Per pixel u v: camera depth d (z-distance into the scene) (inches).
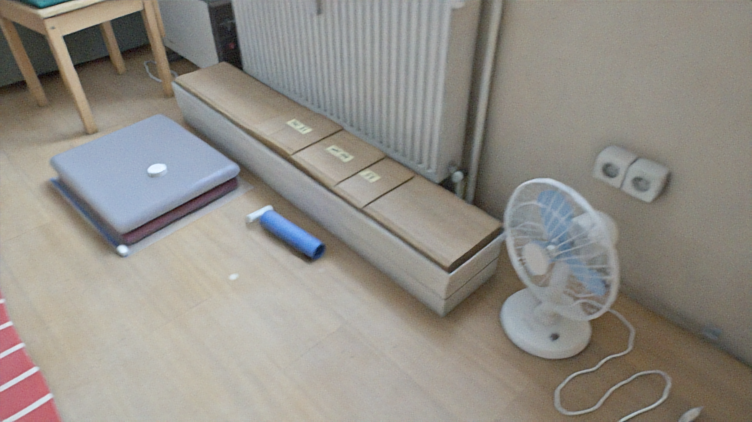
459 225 50.72
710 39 38.01
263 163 64.75
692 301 48.53
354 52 59.67
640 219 48.66
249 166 68.79
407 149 60.49
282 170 61.78
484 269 52.62
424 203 53.27
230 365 46.87
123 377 45.94
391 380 45.74
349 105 65.06
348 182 55.50
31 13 65.59
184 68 92.92
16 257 57.15
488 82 52.75
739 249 43.25
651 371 46.20
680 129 42.39
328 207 57.62
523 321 49.11
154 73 91.40
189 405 43.93
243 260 56.83
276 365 46.87
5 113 80.83
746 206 41.34
